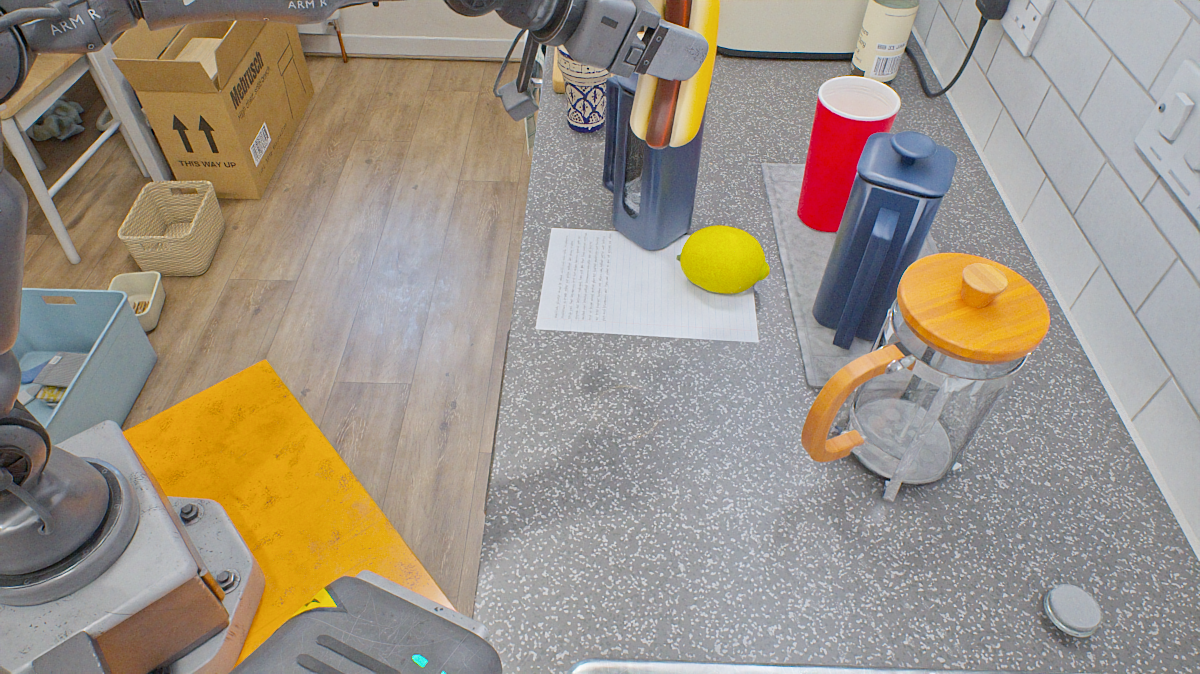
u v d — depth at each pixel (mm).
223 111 2196
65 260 2218
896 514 687
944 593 639
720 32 1213
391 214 2383
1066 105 875
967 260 617
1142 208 748
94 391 1719
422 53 3018
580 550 659
